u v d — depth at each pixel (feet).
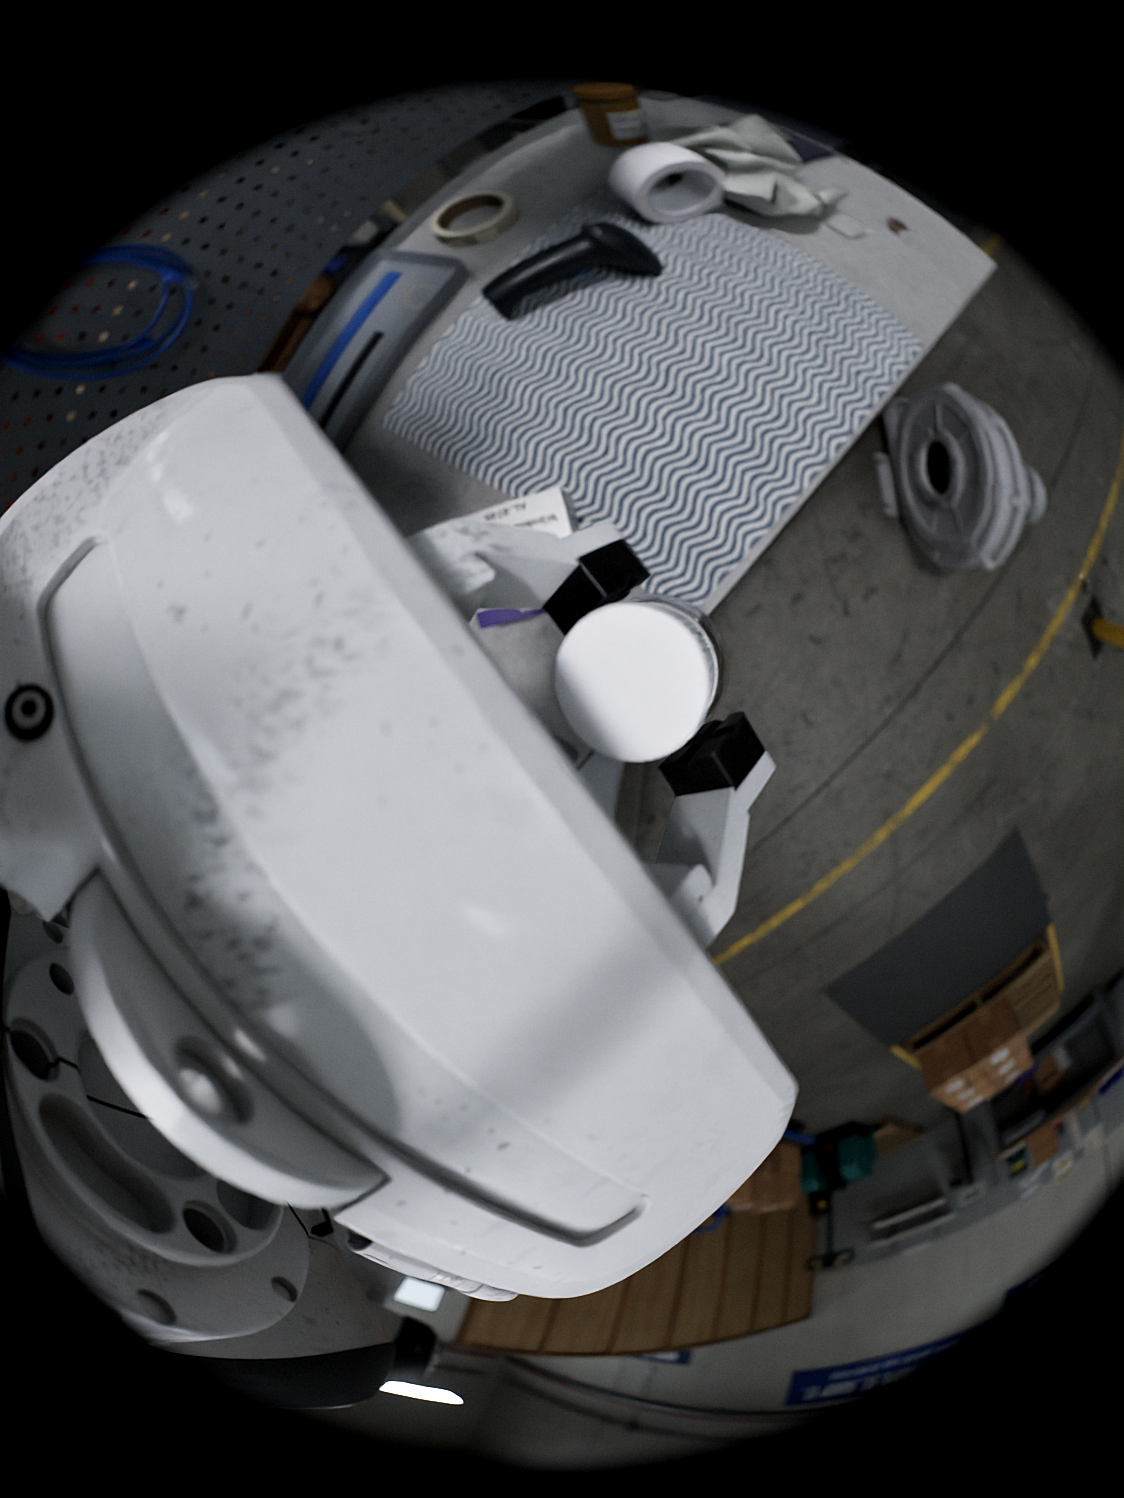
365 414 1.064
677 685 0.242
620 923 0.182
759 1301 4.642
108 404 0.389
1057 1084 3.612
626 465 1.022
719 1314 4.178
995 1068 3.719
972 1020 4.368
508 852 0.166
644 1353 2.949
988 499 1.446
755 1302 4.577
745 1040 0.206
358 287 0.770
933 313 0.408
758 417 0.863
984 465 1.325
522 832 0.170
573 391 0.943
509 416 1.012
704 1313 4.271
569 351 0.879
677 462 0.987
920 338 0.508
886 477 2.673
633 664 0.248
